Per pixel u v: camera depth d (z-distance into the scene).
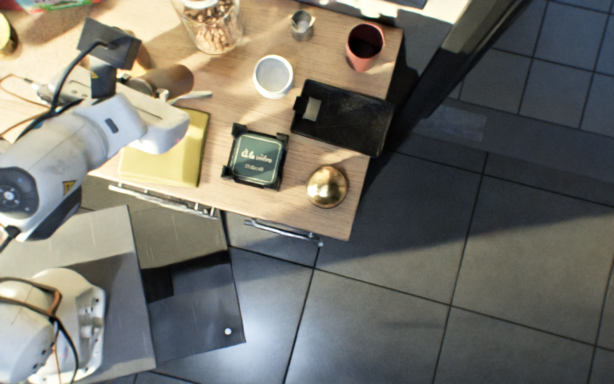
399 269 2.165
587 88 2.227
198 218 2.166
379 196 2.189
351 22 1.319
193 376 2.128
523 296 2.158
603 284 2.163
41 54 1.305
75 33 1.310
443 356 2.138
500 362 2.137
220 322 2.133
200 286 2.144
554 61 2.236
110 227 1.326
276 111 1.300
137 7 1.320
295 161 1.291
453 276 2.164
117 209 1.329
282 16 1.320
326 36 1.316
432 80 1.545
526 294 2.159
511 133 2.212
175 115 0.958
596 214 2.186
